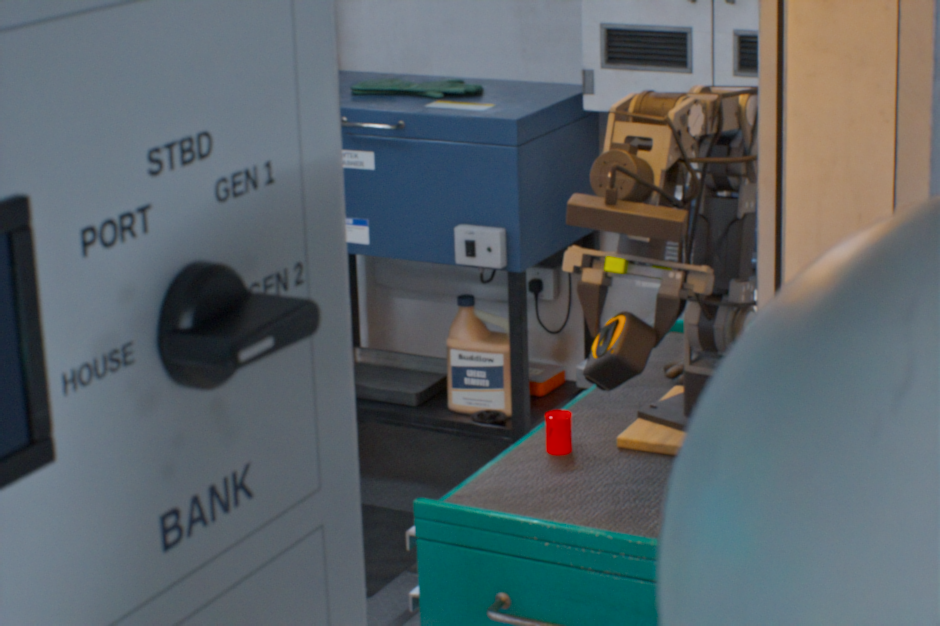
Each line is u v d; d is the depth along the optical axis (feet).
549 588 6.730
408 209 14.731
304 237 1.781
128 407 1.563
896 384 0.872
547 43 15.762
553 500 7.007
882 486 0.853
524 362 14.654
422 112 14.456
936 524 0.833
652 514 6.850
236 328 1.571
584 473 7.255
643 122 6.810
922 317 0.888
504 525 6.748
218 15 1.619
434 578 6.957
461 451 16.459
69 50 1.448
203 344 1.550
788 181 5.572
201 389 1.617
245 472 1.731
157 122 1.559
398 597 13.665
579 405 7.998
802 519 0.878
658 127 6.691
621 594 6.594
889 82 5.347
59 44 1.437
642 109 6.808
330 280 1.831
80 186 1.478
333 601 1.899
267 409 1.754
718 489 0.938
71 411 1.496
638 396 8.083
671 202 6.811
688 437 1.009
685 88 14.266
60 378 1.480
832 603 0.858
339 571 1.903
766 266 5.894
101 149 1.497
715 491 0.940
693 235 7.279
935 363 0.866
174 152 1.584
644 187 6.628
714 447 0.957
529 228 14.470
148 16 1.532
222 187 1.652
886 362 0.882
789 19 5.437
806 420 0.898
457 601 6.936
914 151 5.367
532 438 7.637
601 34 14.464
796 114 5.504
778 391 0.925
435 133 14.436
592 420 7.817
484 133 14.236
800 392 0.911
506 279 16.506
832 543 0.863
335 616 1.905
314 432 1.833
